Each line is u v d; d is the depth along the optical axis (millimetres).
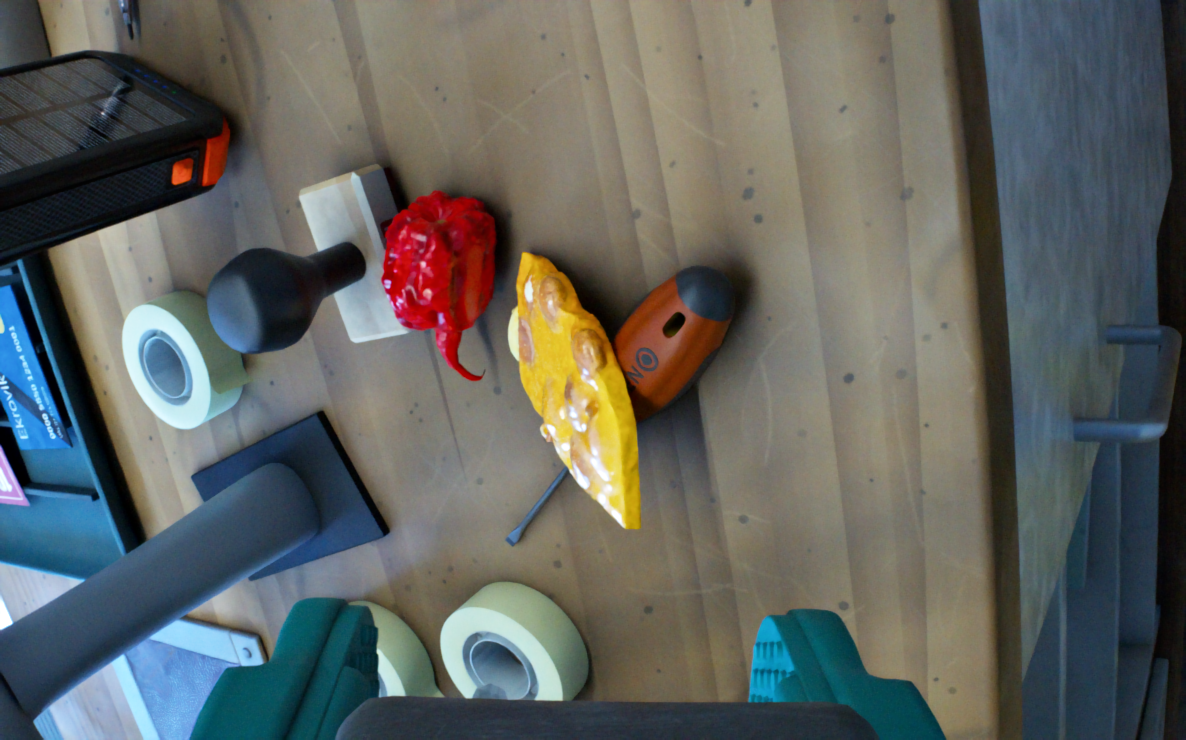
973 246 290
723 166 315
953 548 323
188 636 555
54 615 375
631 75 318
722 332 315
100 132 361
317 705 123
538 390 358
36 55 441
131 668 605
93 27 427
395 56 357
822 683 133
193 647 556
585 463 335
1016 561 348
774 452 342
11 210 324
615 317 353
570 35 323
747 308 328
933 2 269
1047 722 660
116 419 520
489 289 361
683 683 397
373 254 367
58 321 511
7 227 326
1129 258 656
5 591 668
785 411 335
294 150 395
